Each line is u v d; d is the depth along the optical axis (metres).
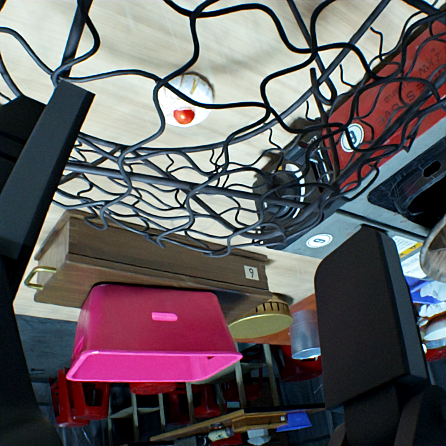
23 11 0.279
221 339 0.517
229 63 0.348
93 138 0.269
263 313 0.735
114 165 0.435
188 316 0.518
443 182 0.366
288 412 2.445
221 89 0.371
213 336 0.515
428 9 0.117
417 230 0.444
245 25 0.318
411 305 0.099
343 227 0.408
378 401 0.082
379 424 0.080
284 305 0.766
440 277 0.413
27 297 0.664
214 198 0.507
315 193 0.391
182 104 0.347
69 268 0.464
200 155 0.440
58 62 0.321
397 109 0.198
